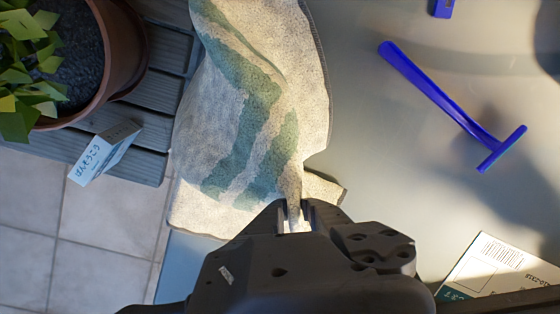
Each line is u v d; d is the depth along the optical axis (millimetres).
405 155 271
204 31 218
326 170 274
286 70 246
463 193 281
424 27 244
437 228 290
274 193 191
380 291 85
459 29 243
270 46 242
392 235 108
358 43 246
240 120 201
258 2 234
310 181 263
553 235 292
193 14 229
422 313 87
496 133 266
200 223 283
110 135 496
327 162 272
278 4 232
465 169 275
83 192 1069
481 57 250
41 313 1199
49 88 329
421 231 291
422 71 239
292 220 176
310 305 86
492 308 294
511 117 263
